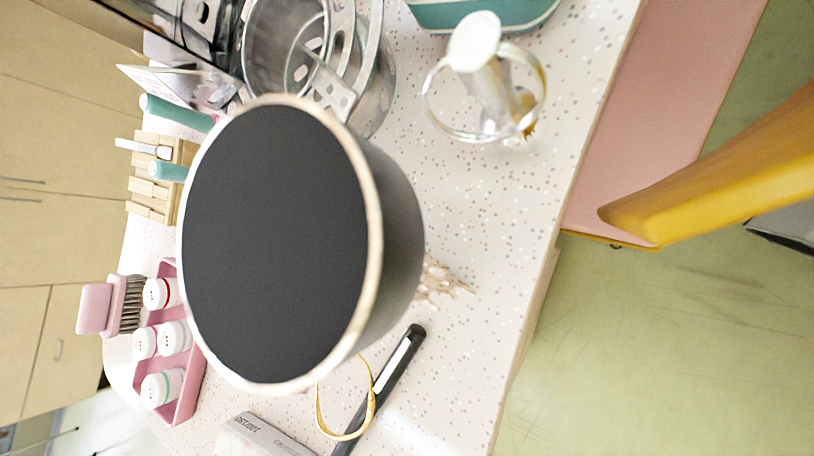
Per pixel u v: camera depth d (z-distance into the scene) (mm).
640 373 751
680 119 375
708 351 701
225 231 114
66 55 1524
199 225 121
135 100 1727
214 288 116
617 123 402
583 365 802
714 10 369
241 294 108
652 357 741
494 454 904
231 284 111
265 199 104
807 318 644
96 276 1801
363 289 83
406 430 213
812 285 642
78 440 2211
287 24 228
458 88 202
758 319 670
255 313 104
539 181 176
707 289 702
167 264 354
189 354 337
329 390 249
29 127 1495
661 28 389
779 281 659
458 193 200
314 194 93
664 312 732
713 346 697
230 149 113
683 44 379
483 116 162
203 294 119
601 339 785
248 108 109
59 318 1744
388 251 86
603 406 783
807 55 658
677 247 725
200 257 120
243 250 108
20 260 1583
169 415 332
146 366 366
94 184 1691
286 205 99
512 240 182
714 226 99
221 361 112
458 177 200
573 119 170
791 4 672
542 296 712
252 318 105
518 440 873
